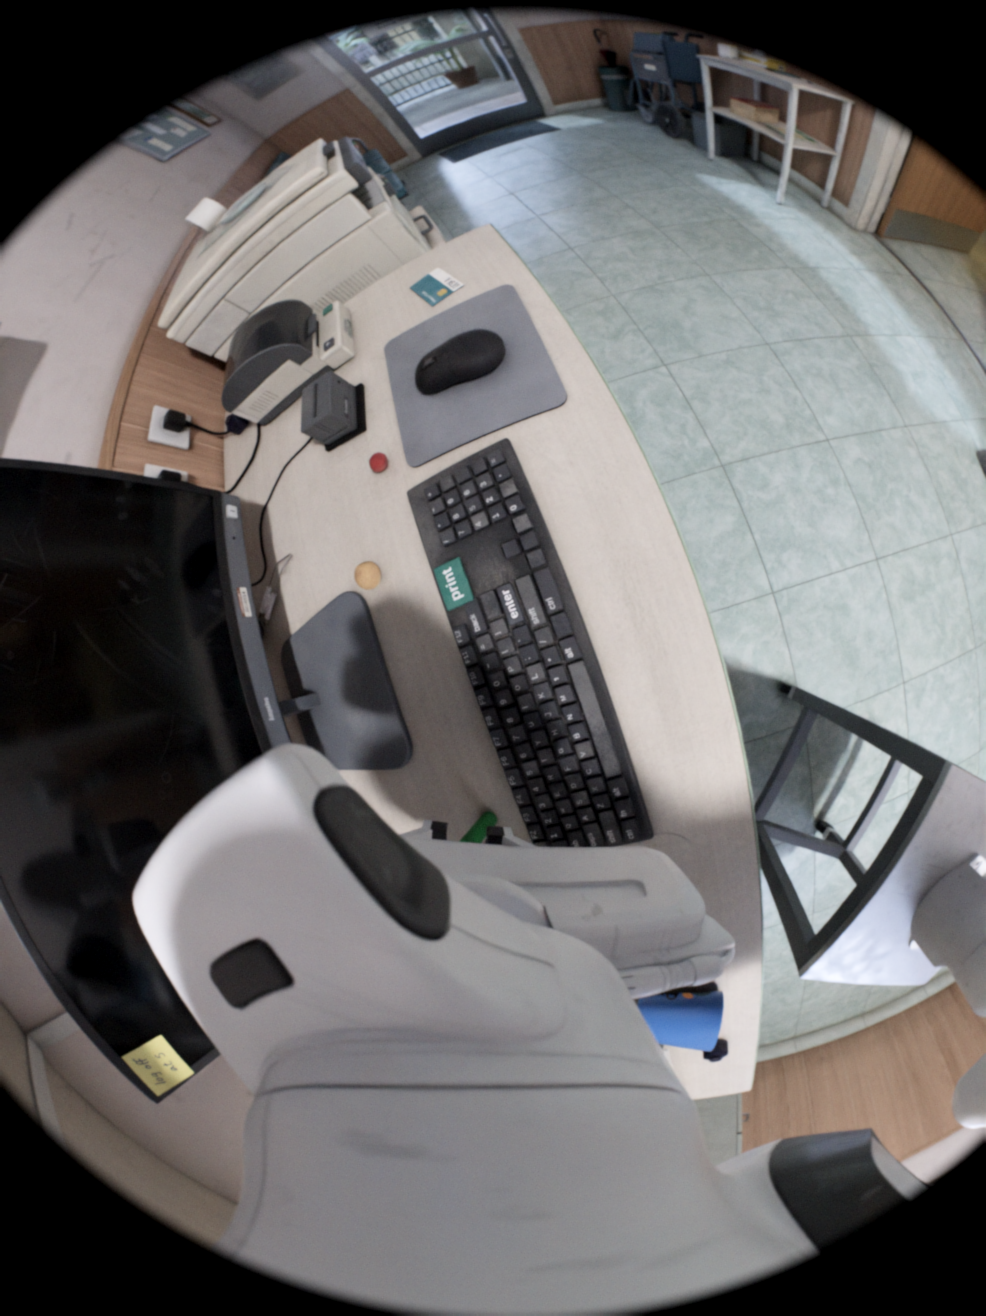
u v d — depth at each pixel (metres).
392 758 0.417
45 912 0.071
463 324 0.336
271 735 0.330
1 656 0.090
